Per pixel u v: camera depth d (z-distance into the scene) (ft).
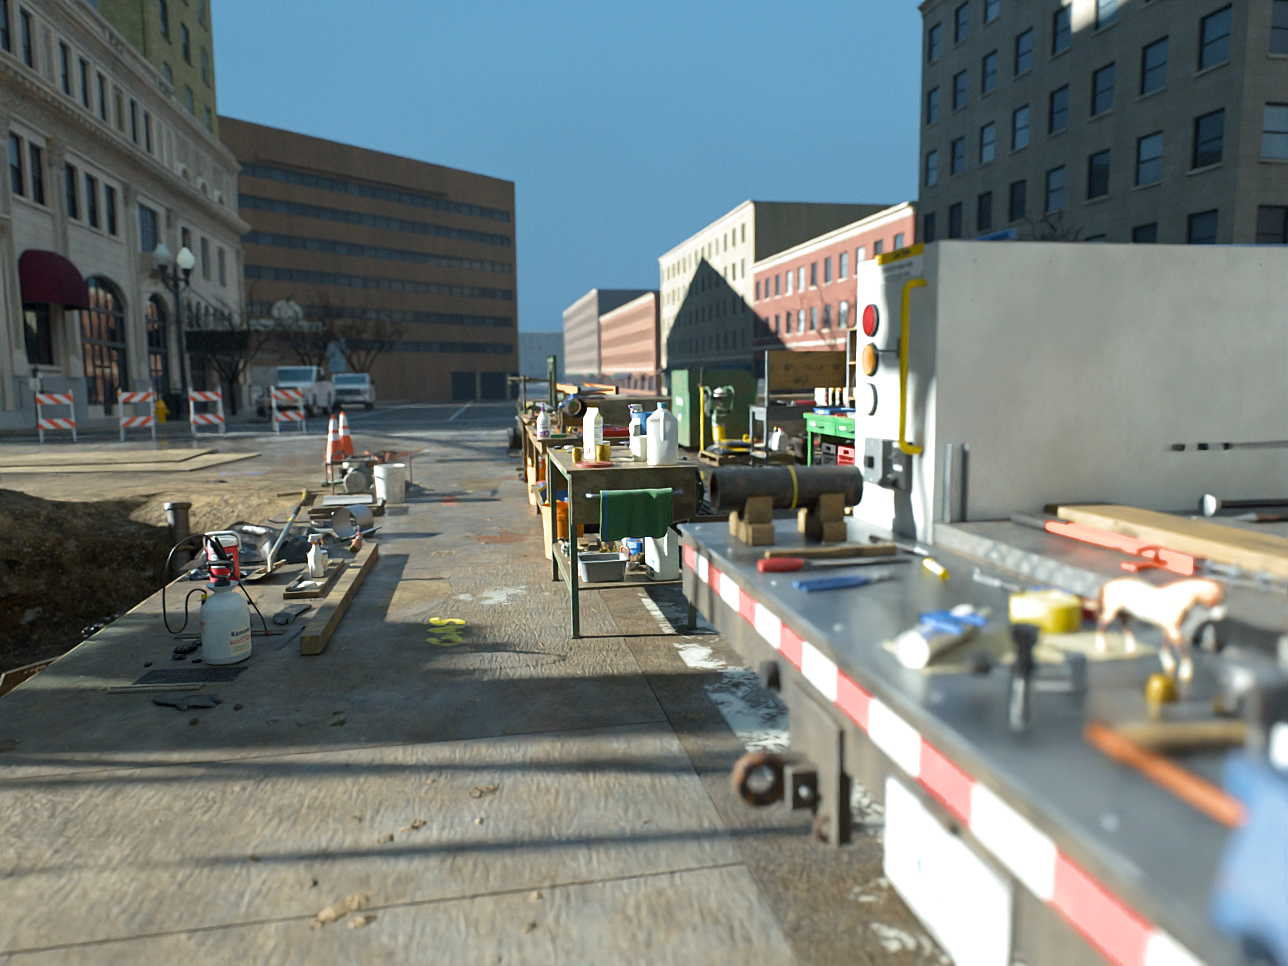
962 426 7.694
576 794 8.721
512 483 33.592
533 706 11.042
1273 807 2.049
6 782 9.126
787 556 7.147
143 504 31.080
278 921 6.743
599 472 13.533
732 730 10.232
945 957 6.235
